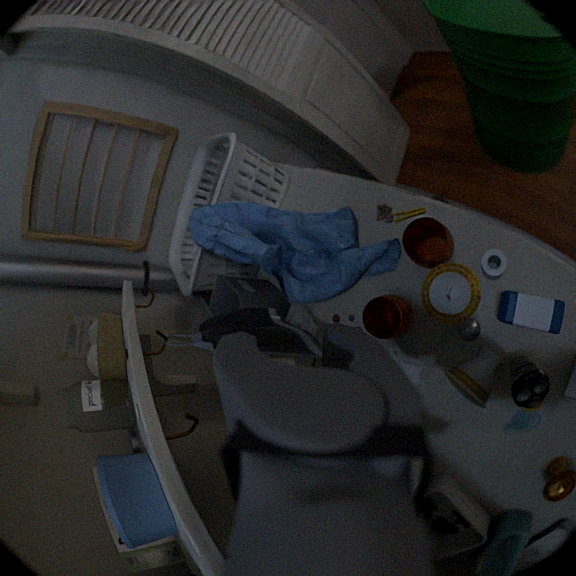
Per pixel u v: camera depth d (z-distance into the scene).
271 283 0.774
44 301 0.554
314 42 0.588
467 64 0.394
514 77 0.276
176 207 0.876
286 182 0.722
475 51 0.299
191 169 0.795
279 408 0.072
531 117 0.375
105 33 0.245
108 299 0.746
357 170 1.228
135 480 0.144
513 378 0.192
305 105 0.730
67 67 0.315
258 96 0.717
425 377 0.398
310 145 1.016
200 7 0.336
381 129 1.022
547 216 0.637
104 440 0.335
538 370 0.159
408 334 0.437
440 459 0.337
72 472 0.234
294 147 1.028
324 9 0.670
